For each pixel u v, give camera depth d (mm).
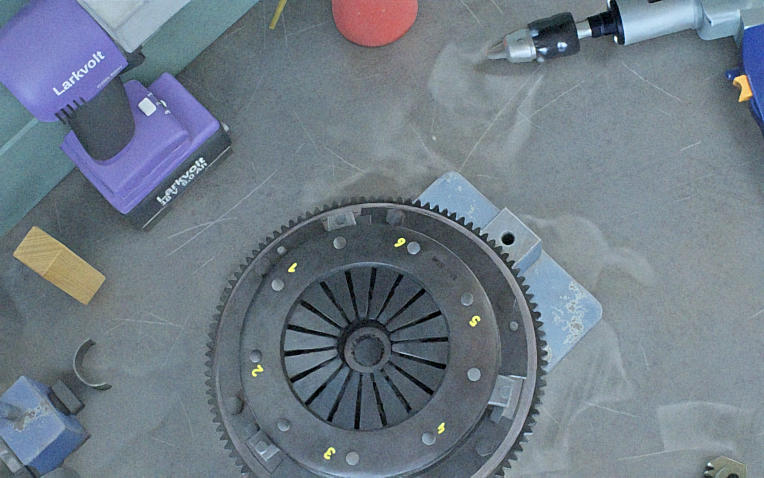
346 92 944
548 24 900
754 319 844
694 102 905
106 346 899
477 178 906
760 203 872
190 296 904
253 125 945
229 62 967
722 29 887
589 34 909
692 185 883
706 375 835
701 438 821
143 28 472
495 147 913
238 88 958
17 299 921
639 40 905
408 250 754
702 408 828
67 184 949
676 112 904
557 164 902
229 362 778
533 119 917
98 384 873
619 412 835
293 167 929
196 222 924
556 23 898
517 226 829
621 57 925
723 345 841
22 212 942
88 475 868
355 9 900
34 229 835
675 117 903
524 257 822
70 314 912
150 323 901
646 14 885
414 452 714
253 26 975
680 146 894
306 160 929
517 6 951
